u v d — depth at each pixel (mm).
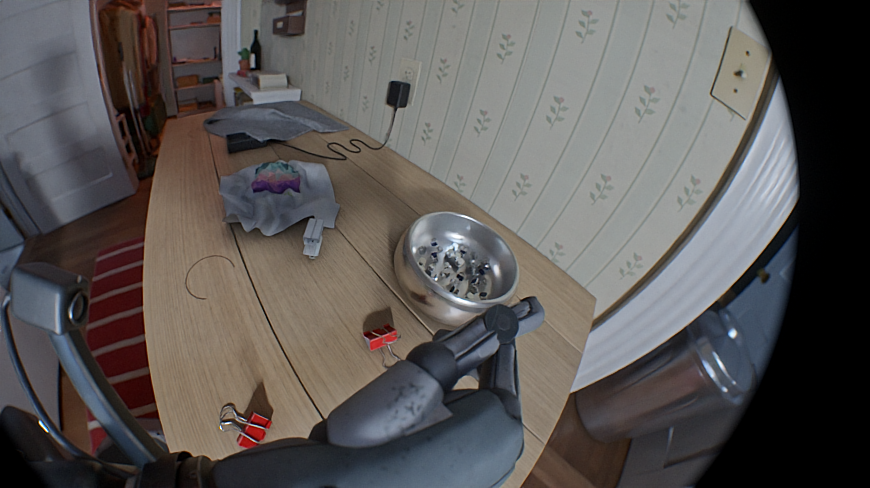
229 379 170
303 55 962
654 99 179
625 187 251
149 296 210
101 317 645
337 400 177
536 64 315
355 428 52
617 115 235
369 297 277
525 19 295
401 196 466
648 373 379
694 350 236
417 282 246
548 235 386
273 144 580
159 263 250
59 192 846
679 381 248
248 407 154
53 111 643
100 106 903
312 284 280
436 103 516
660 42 140
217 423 134
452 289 279
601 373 289
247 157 509
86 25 583
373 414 55
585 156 297
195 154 493
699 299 141
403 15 494
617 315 268
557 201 358
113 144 1084
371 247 346
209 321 212
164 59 2343
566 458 457
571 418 599
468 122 467
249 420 138
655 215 214
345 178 490
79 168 933
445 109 502
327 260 314
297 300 258
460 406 56
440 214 339
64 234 877
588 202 310
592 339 310
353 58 698
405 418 53
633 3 146
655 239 217
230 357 188
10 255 533
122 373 519
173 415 124
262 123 687
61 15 422
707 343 206
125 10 1025
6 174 455
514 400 55
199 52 2609
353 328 241
